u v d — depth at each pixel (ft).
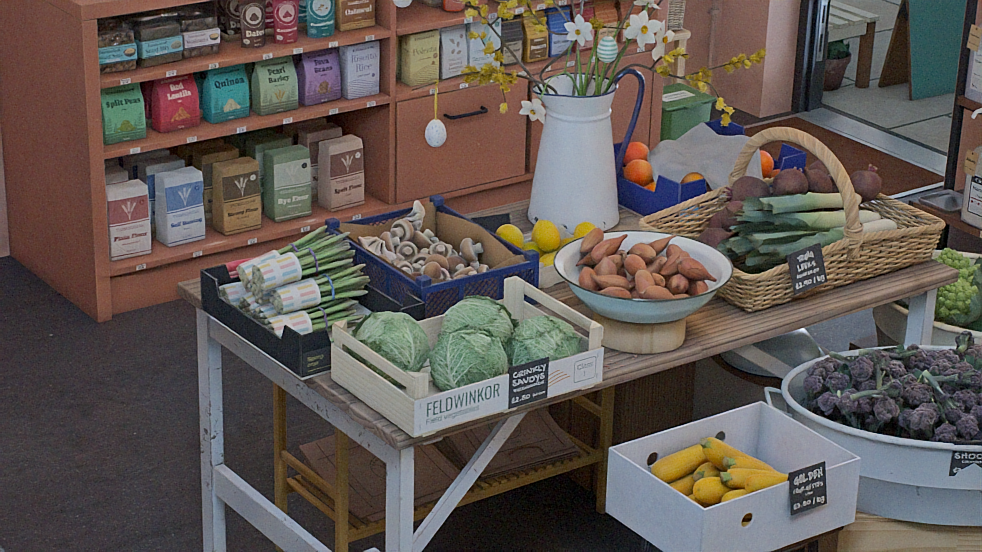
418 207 16.264
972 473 15.014
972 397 15.292
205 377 16.040
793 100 27.148
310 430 19.118
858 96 27.776
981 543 15.427
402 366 14.116
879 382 15.336
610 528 17.695
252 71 21.662
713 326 15.408
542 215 16.950
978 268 17.750
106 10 19.935
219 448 16.278
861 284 16.150
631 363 14.825
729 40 27.123
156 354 20.438
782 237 15.726
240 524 17.608
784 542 14.462
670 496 14.176
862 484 15.258
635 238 15.532
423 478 16.944
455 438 17.352
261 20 21.240
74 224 20.975
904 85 28.213
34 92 21.049
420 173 22.704
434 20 22.235
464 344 14.030
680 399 17.976
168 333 20.864
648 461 18.010
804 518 14.493
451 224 16.327
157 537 17.395
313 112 21.675
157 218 21.506
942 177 25.168
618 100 23.961
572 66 23.447
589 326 14.469
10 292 21.641
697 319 15.510
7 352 20.402
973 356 15.782
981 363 15.798
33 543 17.273
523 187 23.714
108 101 20.553
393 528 14.237
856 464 14.602
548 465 17.365
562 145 16.711
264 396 19.698
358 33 21.767
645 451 14.831
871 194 16.785
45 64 20.693
